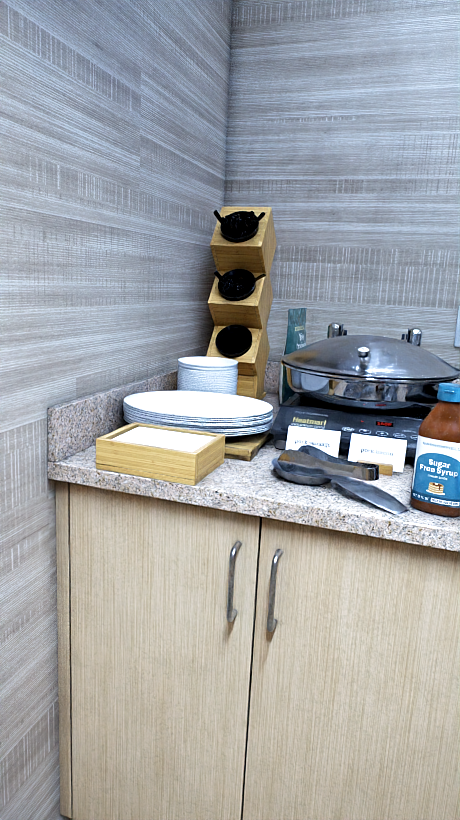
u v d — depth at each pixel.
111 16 1.085
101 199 1.123
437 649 0.902
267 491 0.955
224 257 1.563
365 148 1.603
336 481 0.959
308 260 1.708
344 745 0.986
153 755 1.124
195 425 1.129
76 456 1.087
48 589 1.101
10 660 1.014
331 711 0.982
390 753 0.961
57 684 1.170
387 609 0.917
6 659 1.003
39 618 1.084
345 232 1.660
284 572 0.963
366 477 0.919
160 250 1.389
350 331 1.706
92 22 1.032
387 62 1.547
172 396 1.321
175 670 1.071
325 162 1.643
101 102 1.086
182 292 1.541
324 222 1.674
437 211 1.573
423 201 1.580
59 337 1.044
